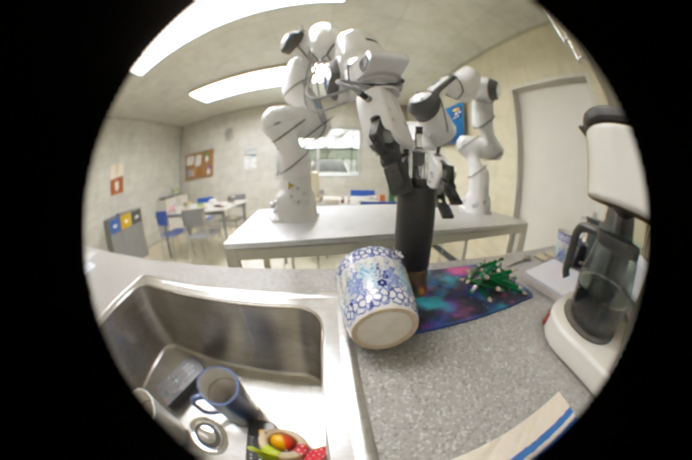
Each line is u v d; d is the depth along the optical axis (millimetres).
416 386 150
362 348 206
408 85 2712
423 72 2161
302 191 613
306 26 1109
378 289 192
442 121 475
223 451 73
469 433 81
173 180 3050
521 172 1355
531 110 1053
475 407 109
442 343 208
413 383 154
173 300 236
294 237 481
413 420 110
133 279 204
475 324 233
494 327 219
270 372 292
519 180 1386
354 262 236
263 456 88
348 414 118
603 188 86
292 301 284
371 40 241
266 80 2135
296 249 473
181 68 915
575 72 352
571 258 184
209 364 254
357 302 188
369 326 184
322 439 169
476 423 90
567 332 123
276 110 487
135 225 1616
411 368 175
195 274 312
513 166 1392
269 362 292
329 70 304
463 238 629
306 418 207
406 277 229
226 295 268
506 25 625
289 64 505
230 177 3642
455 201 393
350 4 829
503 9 428
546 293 268
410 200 267
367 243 525
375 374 169
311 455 116
